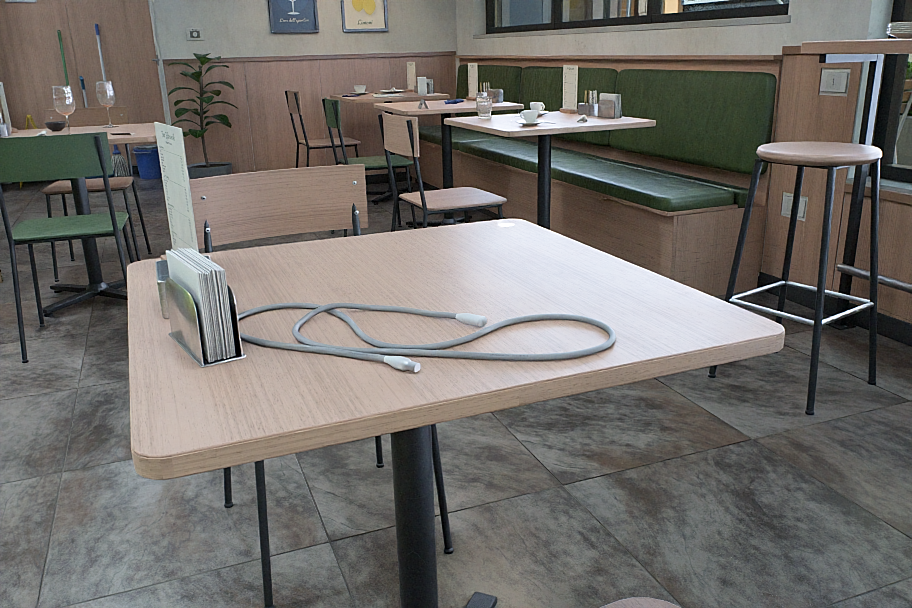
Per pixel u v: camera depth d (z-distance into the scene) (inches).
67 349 117.70
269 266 47.22
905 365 103.91
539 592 62.70
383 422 27.94
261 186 68.92
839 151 88.94
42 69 269.18
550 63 195.07
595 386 31.16
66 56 270.66
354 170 71.34
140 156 274.39
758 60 129.43
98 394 101.72
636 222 136.61
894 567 64.56
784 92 125.70
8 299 142.99
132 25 275.26
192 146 231.64
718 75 137.67
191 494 78.02
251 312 38.39
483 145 197.18
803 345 111.58
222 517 74.01
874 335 96.43
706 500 74.63
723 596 61.71
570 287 41.55
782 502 73.99
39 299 126.27
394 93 227.18
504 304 39.11
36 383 105.70
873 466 79.76
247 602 62.48
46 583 65.42
